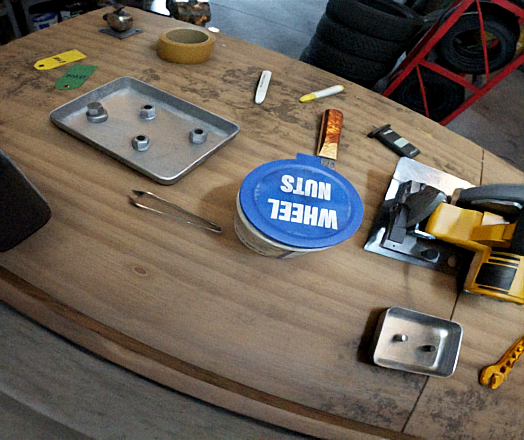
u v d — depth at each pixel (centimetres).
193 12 139.7
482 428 30.4
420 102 197.8
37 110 40.4
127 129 41.6
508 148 228.0
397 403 30.7
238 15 242.6
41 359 14.0
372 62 173.1
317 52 180.5
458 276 41.2
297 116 50.7
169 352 29.3
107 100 43.7
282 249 31.8
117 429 9.9
